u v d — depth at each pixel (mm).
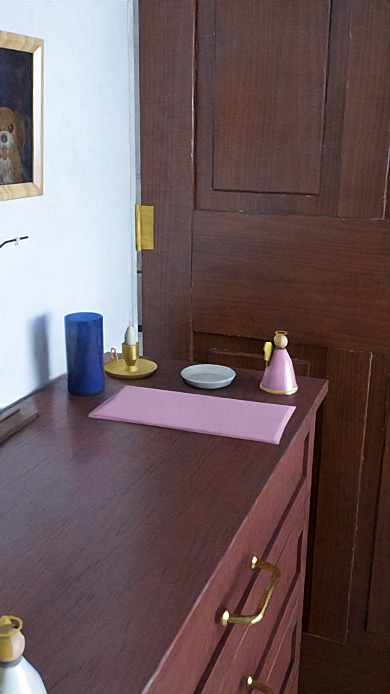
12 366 1056
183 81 1284
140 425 986
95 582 644
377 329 1272
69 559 678
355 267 1257
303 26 1185
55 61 1070
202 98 1291
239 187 1303
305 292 1305
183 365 1240
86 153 1188
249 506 777
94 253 1254
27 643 567
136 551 692
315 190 1251
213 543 707
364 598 1446
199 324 1407
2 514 755
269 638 1067
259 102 1247
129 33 1275
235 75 1250
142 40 1293
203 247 1358
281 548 1037
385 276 1241
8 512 759
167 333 1440
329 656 1504
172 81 1292
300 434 991
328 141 1227
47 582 643
